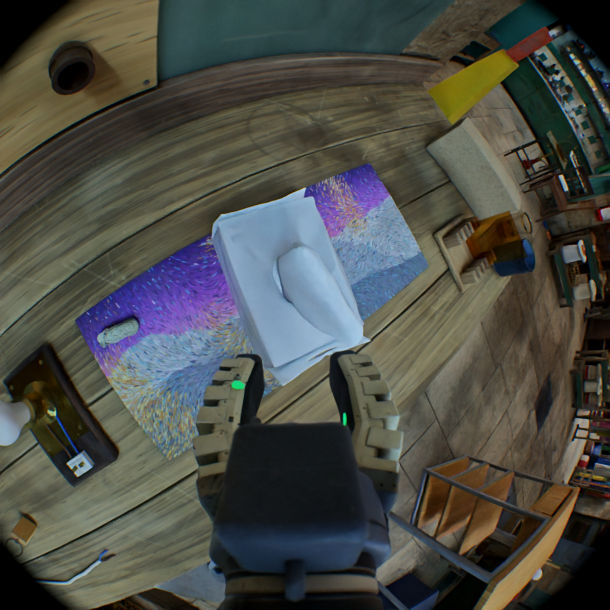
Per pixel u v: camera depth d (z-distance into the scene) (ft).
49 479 0.729
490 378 6.074
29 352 0.781
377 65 1.353
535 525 2.356
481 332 5.979
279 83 1.187
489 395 6.029
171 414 1.002
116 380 0.930
